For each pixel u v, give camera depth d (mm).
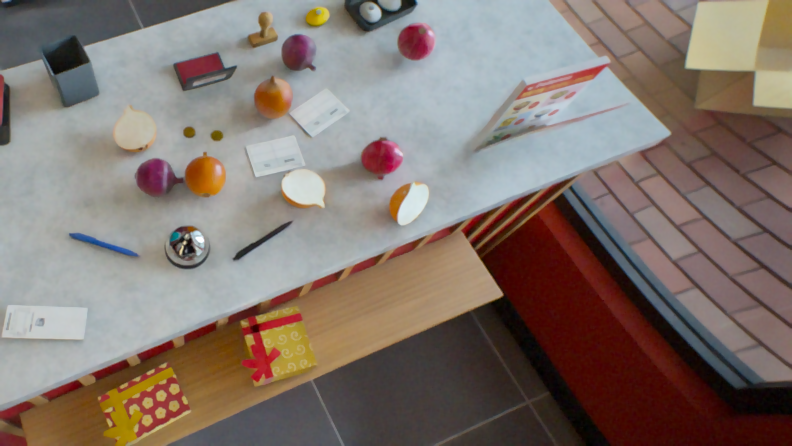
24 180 1113
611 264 1556
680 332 1468
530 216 1547
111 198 1103
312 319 1301
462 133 1184
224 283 1040
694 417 1463
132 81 1215
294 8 1307
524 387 1898
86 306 1016
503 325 1979
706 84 2344
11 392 955
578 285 1606
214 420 1209
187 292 1031
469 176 1143
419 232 1092
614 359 1593
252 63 1242
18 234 1068
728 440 1424
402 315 1311
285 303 1315
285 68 1239
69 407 1211
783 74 2172
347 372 1899
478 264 1367
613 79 1245
